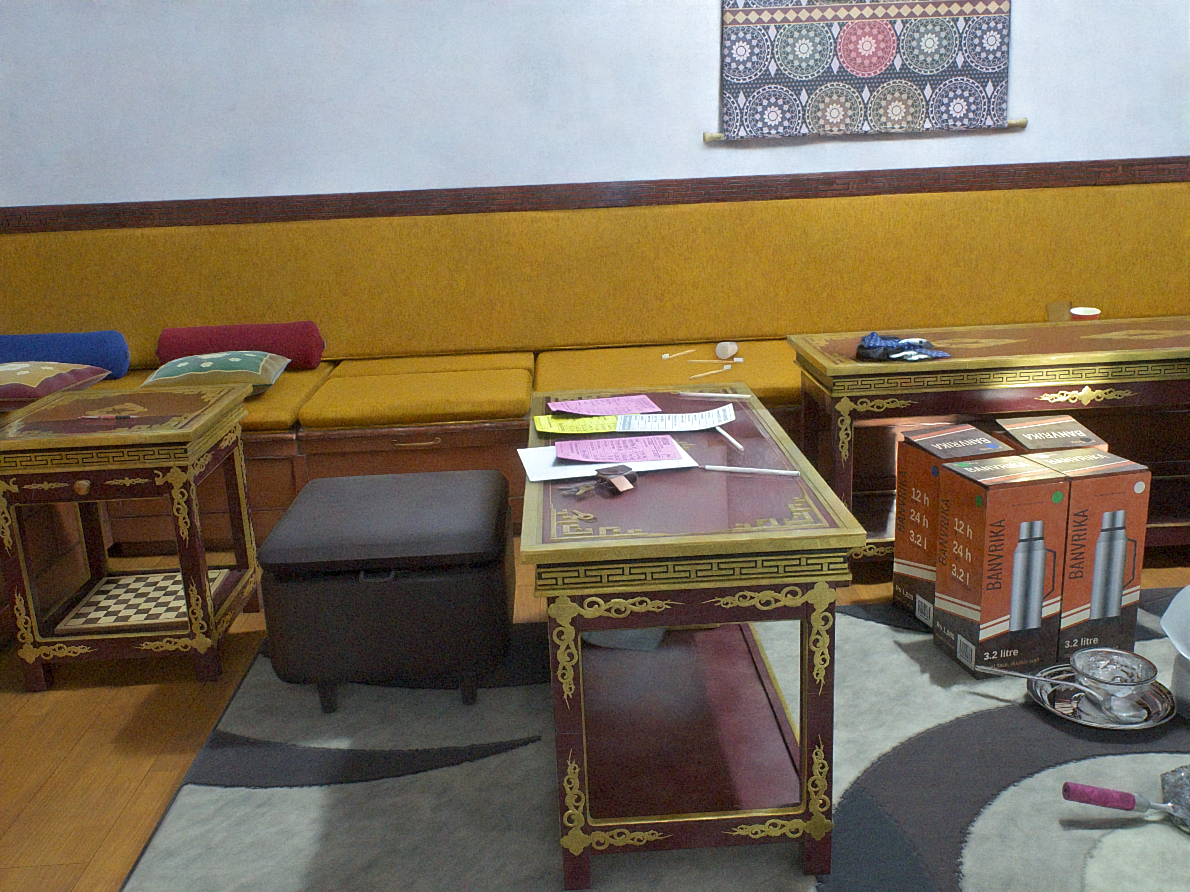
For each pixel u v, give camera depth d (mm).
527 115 3839
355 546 2193
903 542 2693
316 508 2383
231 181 3854
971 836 1866
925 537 2594
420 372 3712
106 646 2514
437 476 2578
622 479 1823
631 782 1867
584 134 3864
